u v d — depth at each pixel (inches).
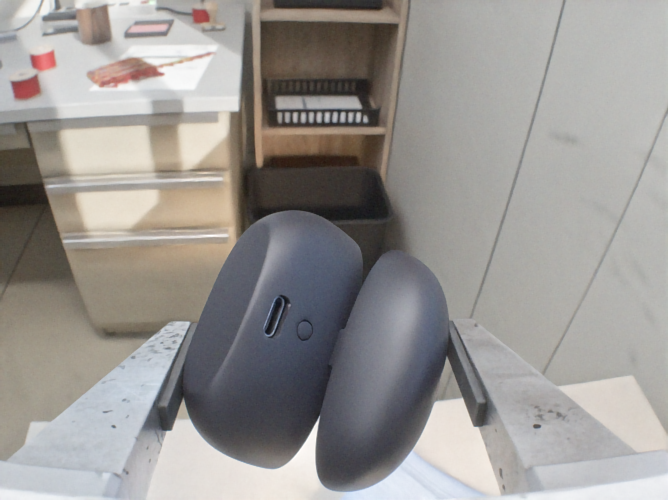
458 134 41.51
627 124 21.09
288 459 4.36
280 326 4.22
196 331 4.46
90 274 47.67
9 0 54.69
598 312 23.95
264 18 51.37
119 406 3.65
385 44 60.13
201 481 15.33
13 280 61.15
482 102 36.49
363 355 4.36
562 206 26.90
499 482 3.54
